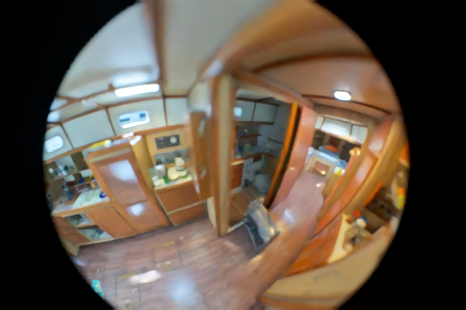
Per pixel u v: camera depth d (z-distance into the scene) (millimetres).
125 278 539
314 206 1673
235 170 1824
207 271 872
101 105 541
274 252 1055
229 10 113
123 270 612
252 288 689
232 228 1428
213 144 607
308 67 327
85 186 766
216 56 296
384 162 289
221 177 768
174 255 995
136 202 897
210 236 1304
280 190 1405
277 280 666
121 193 769
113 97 544
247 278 798
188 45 260
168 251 1026
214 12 119
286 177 1298
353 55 105
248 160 1914
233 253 1089
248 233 1350
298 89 729
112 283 407
